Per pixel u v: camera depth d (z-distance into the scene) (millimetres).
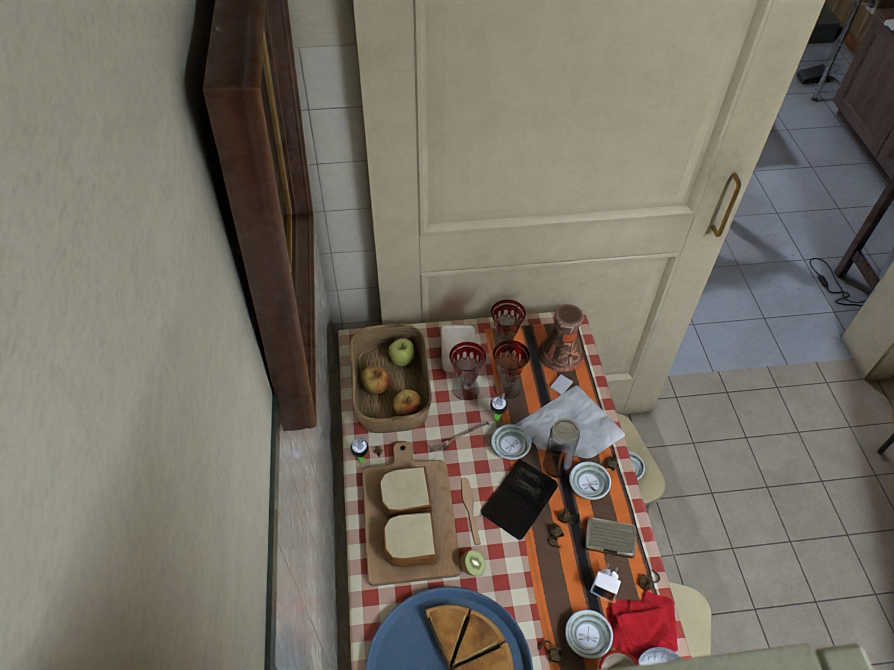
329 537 1589
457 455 1787
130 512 430
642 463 2097
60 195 372
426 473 1689
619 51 1571
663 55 1592
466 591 1565
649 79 1635
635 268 2125
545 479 1741
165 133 576
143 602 438
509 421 1847
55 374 349
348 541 1653
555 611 1560
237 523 709
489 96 1619
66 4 401
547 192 1857
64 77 390
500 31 1503
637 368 2513
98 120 434
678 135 1766
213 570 605
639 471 2092
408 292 2079
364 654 1503
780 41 1594
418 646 1512
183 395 562
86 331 390
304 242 1276
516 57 1553
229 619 644
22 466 310
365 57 1506
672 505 2542
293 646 979
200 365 621
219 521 639
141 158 509
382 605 1564
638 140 1764
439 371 1940
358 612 1554
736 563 2419
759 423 2750
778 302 3120
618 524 1661
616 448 1805
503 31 1504
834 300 3131
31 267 334
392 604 1565
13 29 337
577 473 1747
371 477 1728
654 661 1492
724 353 2950
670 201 1940
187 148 641
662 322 2334
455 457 1783
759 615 2317
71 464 358
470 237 1941
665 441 2698
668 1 1496
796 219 3437
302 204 1300
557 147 1751
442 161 1743
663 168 1842
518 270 2079
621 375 2554
